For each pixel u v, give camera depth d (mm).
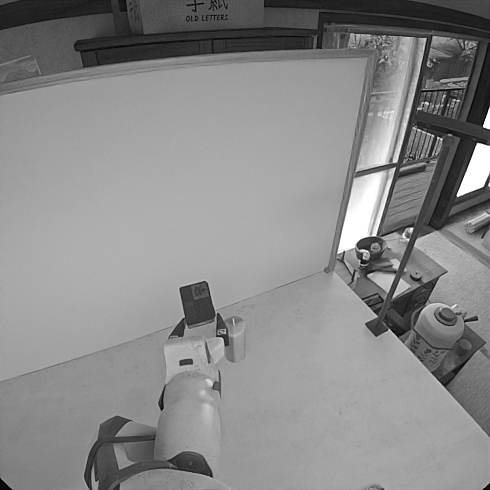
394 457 705
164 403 423
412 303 2044
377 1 1330
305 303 1133
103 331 931
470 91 2249
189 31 860
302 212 1024
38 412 792
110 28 981
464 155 2471
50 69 965
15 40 866
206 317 649
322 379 893
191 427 353
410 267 2019
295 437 761
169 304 991
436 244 2758
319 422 791
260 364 938
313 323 1060
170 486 224
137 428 408
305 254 1159
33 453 696
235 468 702
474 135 578
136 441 366
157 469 265
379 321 1004
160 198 770
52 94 546
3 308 736
